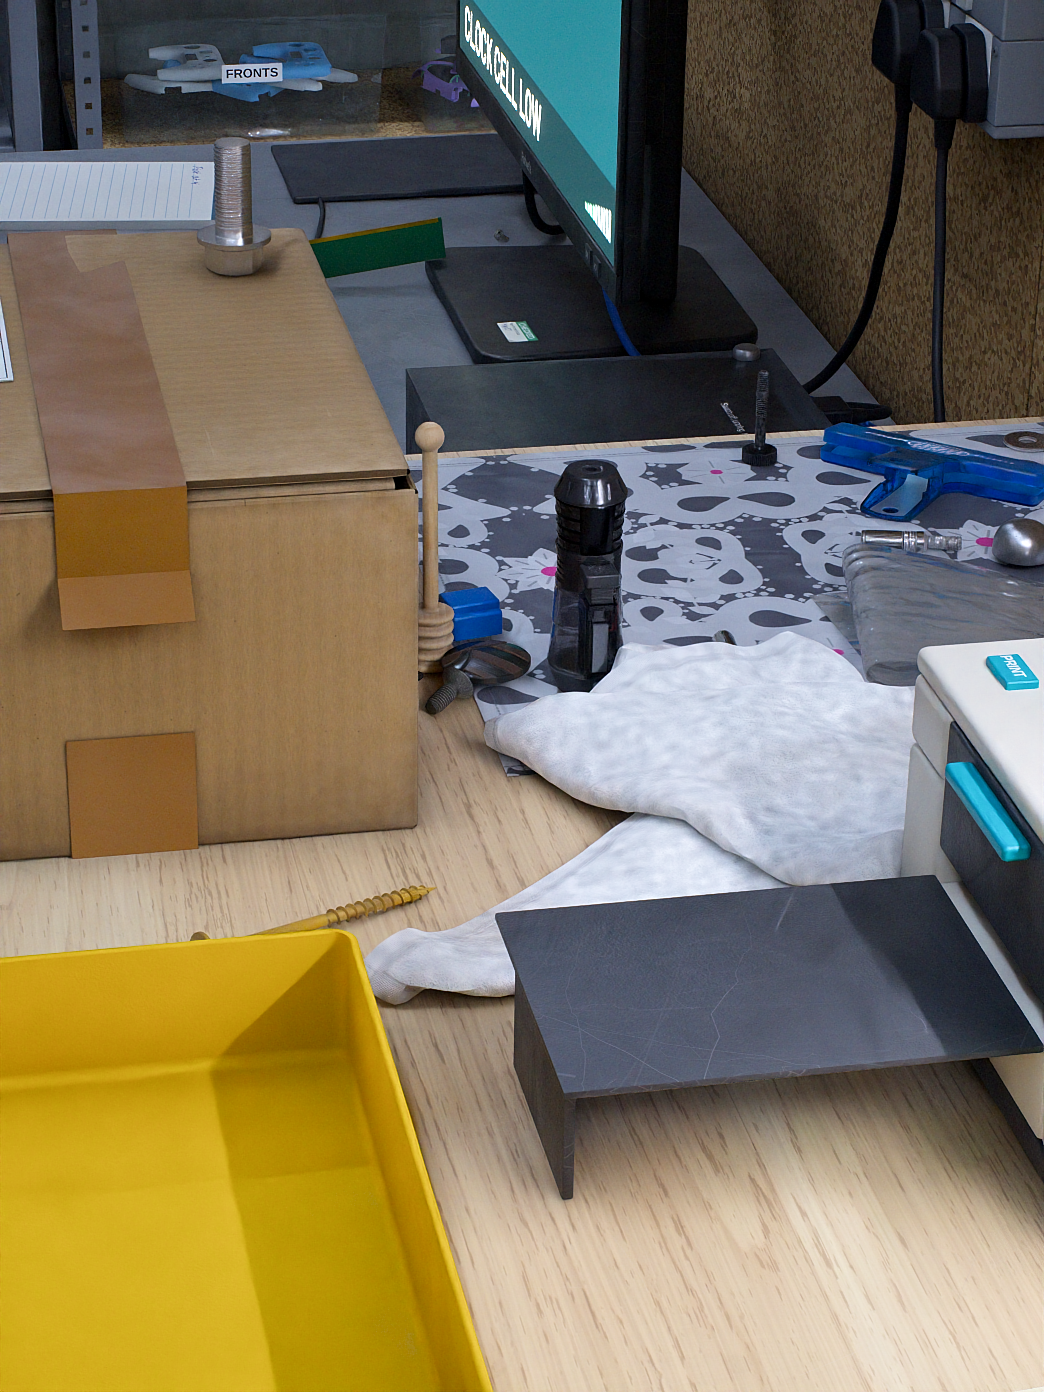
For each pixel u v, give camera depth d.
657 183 2.160
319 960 1.061
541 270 2.261
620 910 1.079
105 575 1.162
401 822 1.233
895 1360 0.947
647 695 1.267
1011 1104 1.045
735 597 1.433
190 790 1.208
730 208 2.424
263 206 2.430
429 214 2.418
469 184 2.464
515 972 1.046
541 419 1.853
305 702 1.202
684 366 1.936
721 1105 1.067
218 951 1.052
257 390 1.242
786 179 2.268
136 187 2.444
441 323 2.199
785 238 2.281
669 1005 1.025
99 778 1.198
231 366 1.266
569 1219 1.008
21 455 1.179
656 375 1.921
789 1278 0.982
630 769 1.232
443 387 1.897
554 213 2.091
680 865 1.183
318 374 1.260
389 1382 0.923
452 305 2.193
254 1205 1.000
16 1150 1.025
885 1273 0.985
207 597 1.175
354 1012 1.052
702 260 2.287
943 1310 0.969
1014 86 1.705
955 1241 1.000
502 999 1.125
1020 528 1.459
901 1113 1.064
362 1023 1.034
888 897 1.090
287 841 1.226
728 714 1.245
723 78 2.416
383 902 1.174
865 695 1.266
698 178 2.513
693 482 1.554
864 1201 1.019
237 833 1.221
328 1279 0.966
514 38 2.185
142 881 1.196
